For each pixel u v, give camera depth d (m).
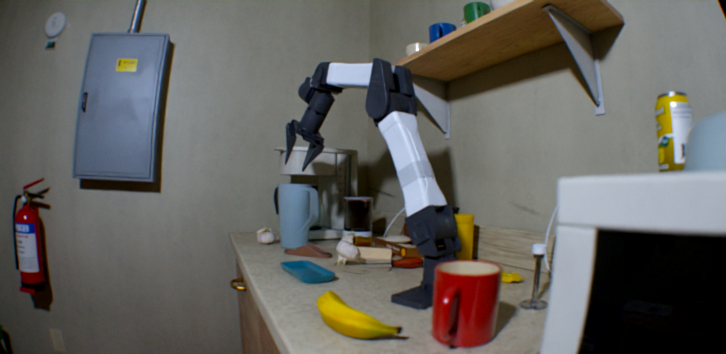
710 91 0.348
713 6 0.304
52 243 1.000
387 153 1.444
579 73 0.641
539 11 0.557
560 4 0.513
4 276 0.850
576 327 0.227
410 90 0.724
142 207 1.197
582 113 0.640
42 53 0.978
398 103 0.690
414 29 1.273
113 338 1.086
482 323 0.362
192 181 1.291
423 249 0.586
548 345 0.250
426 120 1.198
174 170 1.261
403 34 1.348
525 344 0.351
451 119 1.073
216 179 1.333
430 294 0.559
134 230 1.177
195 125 1.302
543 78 0.740
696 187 0.145
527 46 0.732
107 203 1.131
